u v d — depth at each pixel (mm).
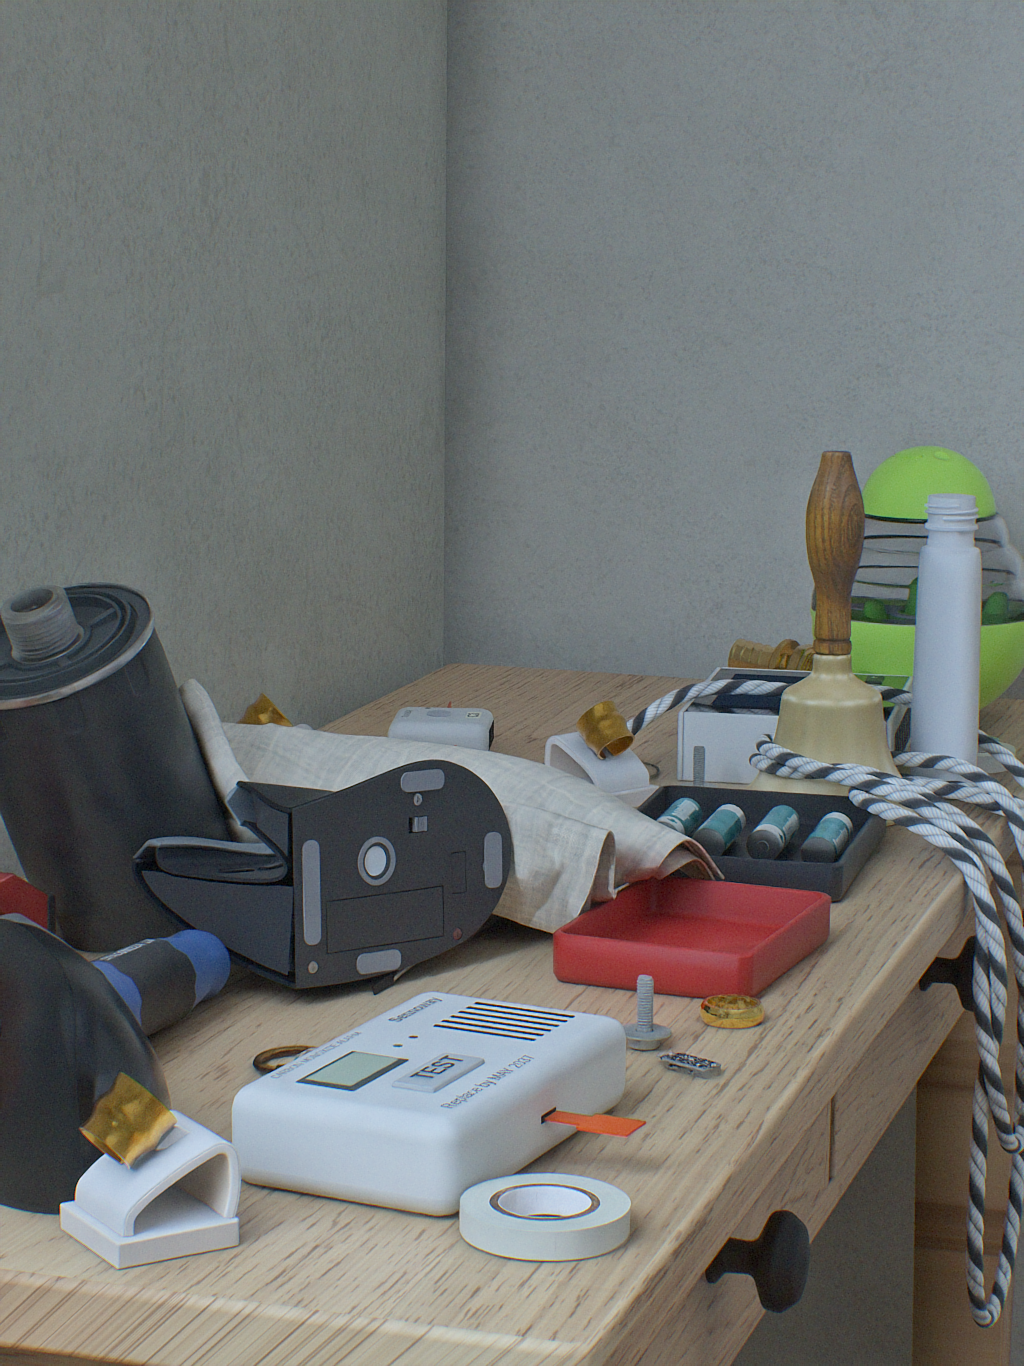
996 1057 1312
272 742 1226
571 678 1741
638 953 1122
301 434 1600
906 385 1726
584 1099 964
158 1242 858
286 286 1568
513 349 1790
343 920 1110
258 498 1551
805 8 1708
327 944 1105
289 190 1564
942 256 1708
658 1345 1022
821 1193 1259
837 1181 1299
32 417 1312
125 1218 855
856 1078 1313
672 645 1790
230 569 1523
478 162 1778
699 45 1729
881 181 1711
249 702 1557
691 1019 1093
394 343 1721
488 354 1795
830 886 1251
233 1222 870
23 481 1308
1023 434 1711
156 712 1137
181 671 1475
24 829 1148
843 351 1733
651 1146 959
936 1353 1693
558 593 1806
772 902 1204
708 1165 942
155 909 1159
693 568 1779
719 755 1473
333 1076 923
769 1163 985
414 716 1528
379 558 1720
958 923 1299
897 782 1359
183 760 1153
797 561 1760
